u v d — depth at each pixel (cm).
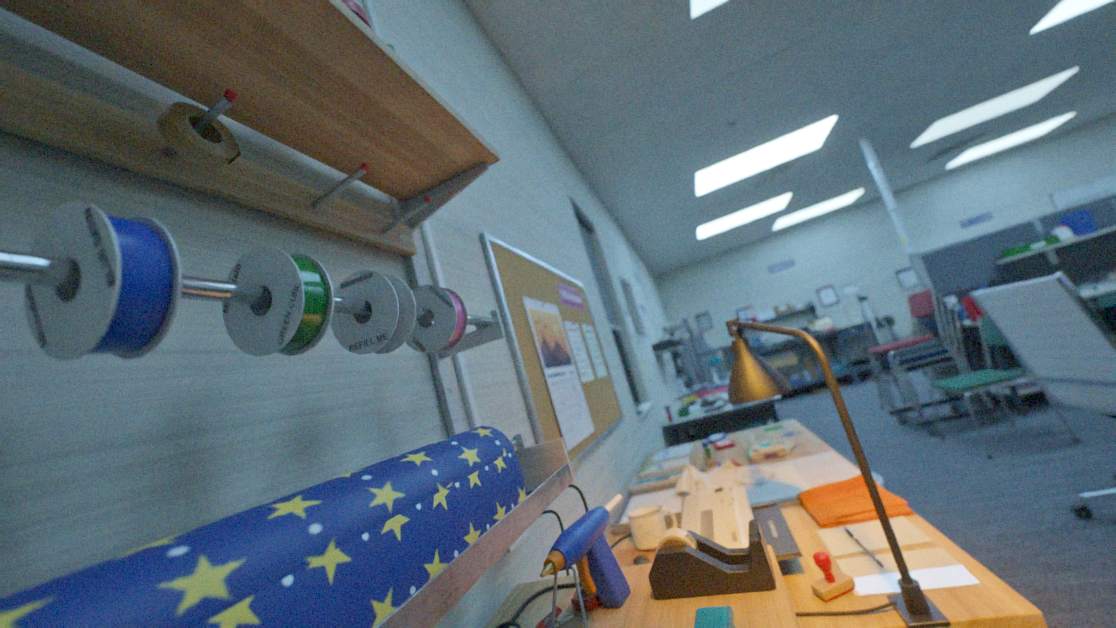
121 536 29.7
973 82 359.3
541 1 168.2
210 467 35.9
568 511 101.0
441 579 31.5
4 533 25.1
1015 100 427.8
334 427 48.5
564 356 130.6
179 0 34.1
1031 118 505.7
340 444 48.5
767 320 723.4
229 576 23.0
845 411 59.8
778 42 234.6
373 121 53.0
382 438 54.6
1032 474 230.8
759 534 50.3
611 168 322.6
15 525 25.6
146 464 32.1
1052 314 172.8
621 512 128.0
